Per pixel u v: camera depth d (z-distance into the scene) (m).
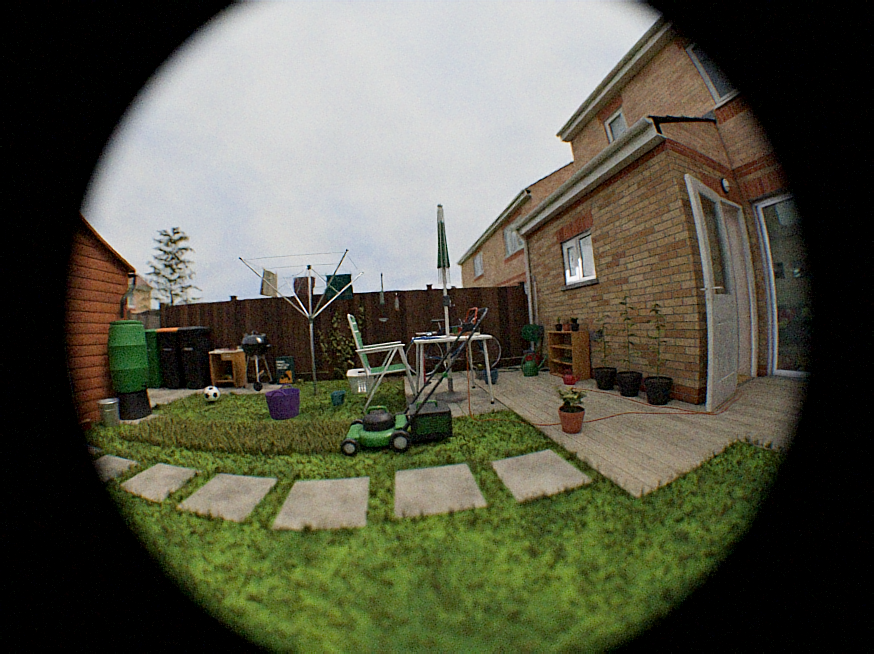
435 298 4.841
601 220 3.049
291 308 4.460
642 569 0.594
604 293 3.131
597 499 1.057
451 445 1.852
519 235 5.043
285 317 4.442
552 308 4.374
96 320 1.779
